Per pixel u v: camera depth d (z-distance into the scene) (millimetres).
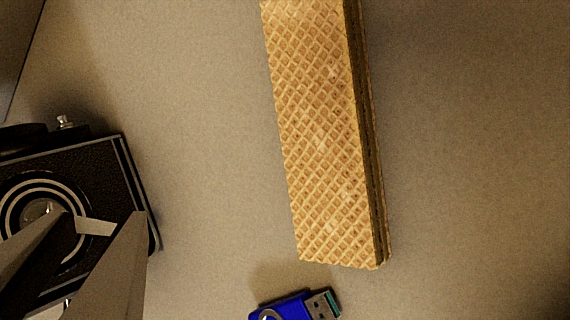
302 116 218
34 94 363
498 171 189
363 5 205
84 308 79
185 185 292
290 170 228
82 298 82
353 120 204
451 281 210
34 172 270
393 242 222
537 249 188
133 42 290
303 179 226
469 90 189
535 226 186
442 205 205
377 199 215
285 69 218
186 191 293
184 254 307
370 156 211
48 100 355
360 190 210
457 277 208
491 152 189
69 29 322
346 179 212
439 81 195
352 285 240
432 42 193
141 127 303
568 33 167
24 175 266
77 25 317
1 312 85
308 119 217
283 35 215
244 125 256
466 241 203
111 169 301
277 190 253
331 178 217
